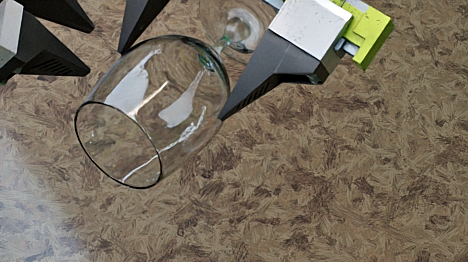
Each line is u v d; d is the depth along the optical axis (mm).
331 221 1038
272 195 1053
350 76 1148
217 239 1020
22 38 660
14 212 1026
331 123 1109
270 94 1128
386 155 1089
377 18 689
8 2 663
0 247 1002
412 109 1126
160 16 1185
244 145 1087
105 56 1147
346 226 1036
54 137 1080
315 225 1035
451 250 1026
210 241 1018
